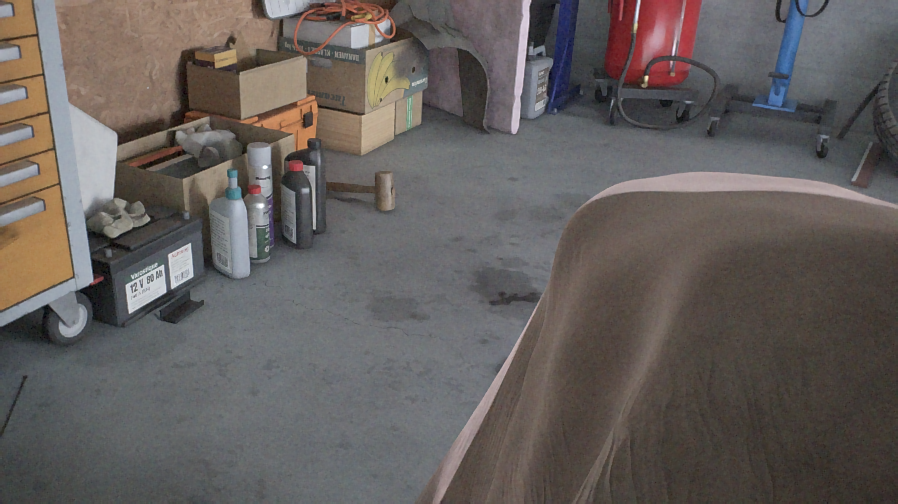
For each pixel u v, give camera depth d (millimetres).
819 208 491
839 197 563
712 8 3998
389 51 3149
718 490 254
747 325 303
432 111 3785
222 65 2690
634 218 524
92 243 1904
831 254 326
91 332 1887
